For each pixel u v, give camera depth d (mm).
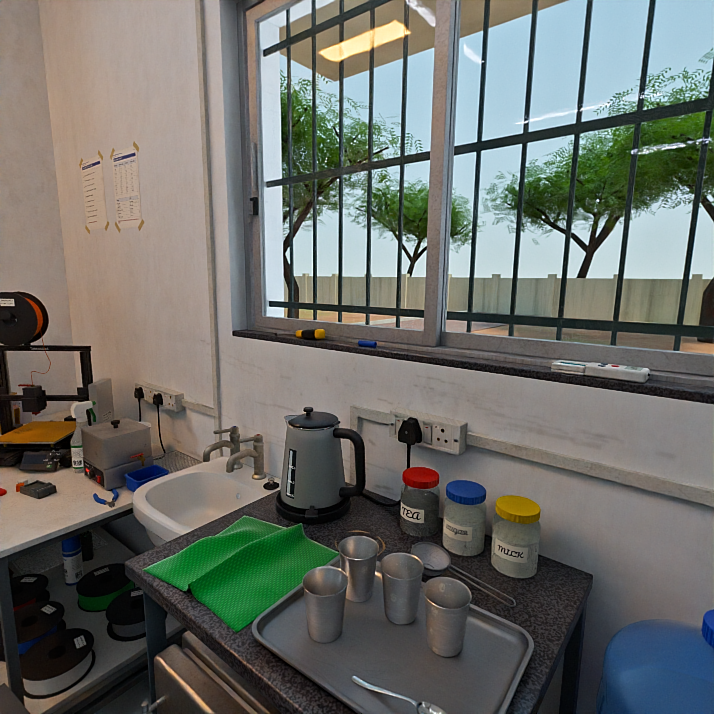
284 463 1053
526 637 676
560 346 948
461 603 689
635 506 814
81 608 1724
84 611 1714
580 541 882
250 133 1417
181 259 1629
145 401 1939
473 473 1007
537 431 907
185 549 887
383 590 731
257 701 812
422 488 950
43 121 2156
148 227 1743
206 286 1554
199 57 1400
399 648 674
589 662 901
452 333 1100
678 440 762
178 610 759
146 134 1668
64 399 1764
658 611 813
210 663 896
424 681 620
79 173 2057
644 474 793
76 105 1988
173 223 1632
